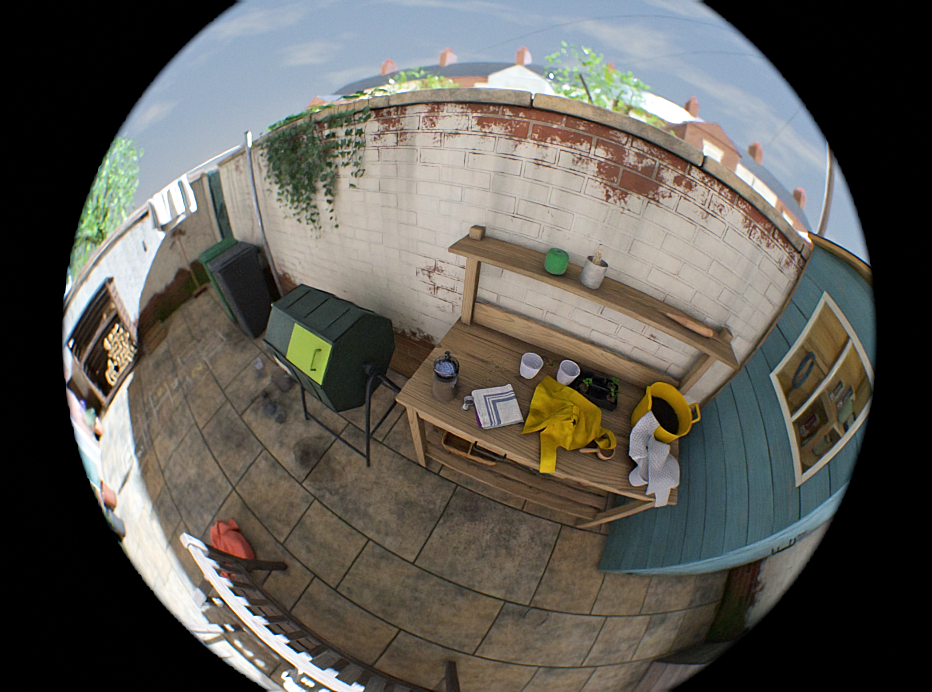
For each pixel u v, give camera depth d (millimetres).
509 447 814
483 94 601
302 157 1080
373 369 1168
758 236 436
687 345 857
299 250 1656
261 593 379
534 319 1169
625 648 437
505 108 639
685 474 828
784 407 355
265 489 1155
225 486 1037
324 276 1708
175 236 1806
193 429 1222
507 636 704
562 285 768
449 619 794
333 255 1510
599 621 702
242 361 1872
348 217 1249
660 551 652
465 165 846
